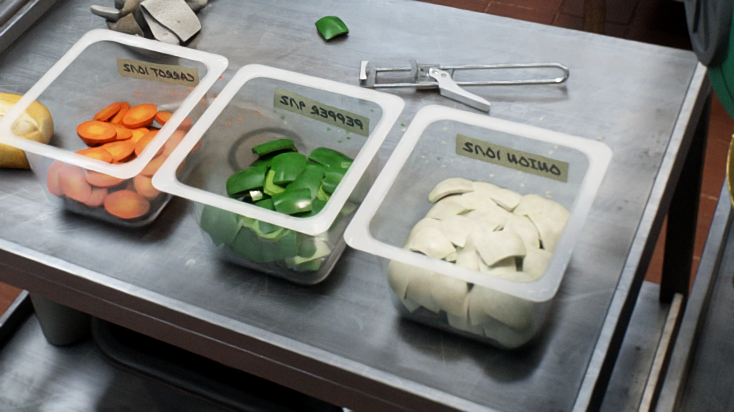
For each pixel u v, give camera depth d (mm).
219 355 968
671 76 1143
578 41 1207
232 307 983
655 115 1102
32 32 1356
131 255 1048
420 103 1162
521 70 1182
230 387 1149
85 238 1073
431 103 1160
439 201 991
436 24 1264
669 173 1009
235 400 1135
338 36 1271
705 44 338
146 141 1107
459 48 1225
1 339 1429
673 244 1288
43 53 1321
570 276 960
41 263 1026
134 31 1295
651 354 1290
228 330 939
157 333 997
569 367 890
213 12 1341
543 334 918
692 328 879
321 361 900
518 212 959
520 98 1147
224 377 1339
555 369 890
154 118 1147
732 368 881
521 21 1248
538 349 907
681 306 1316
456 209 965
